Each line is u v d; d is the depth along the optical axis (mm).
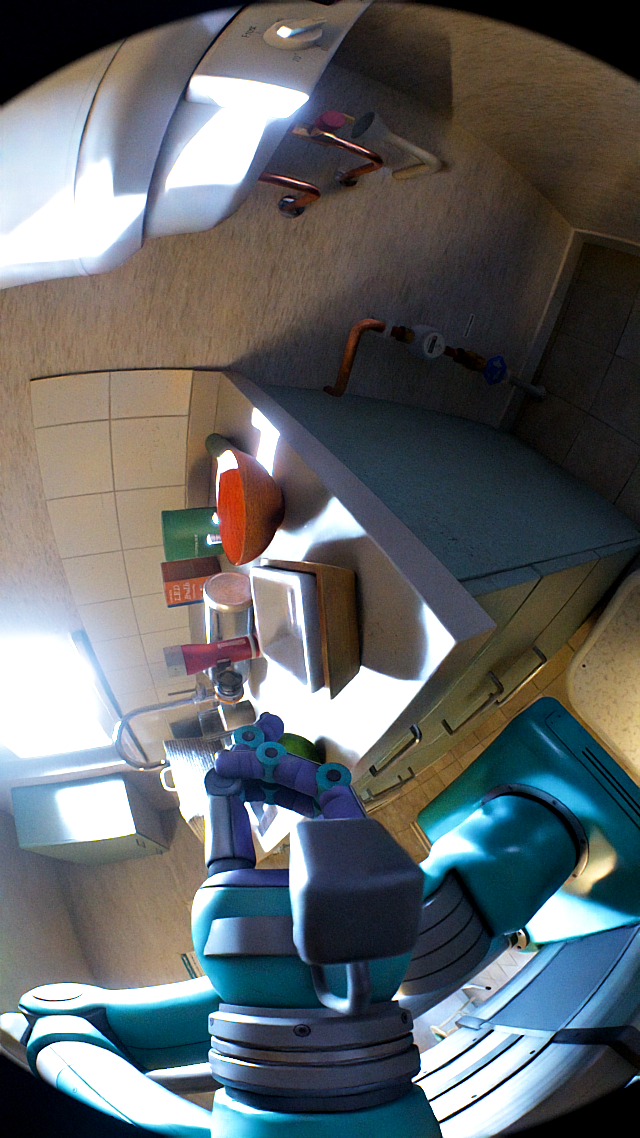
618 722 599
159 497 656
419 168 306
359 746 290
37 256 120
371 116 190
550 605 417
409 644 215
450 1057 88
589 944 163
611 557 457
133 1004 81
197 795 1082
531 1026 87
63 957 768
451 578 223
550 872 195
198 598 673
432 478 417
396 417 633
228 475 377
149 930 1373
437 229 475
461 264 554
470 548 307
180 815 2147
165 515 550
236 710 607
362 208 406
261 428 388
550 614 457
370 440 468
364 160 322
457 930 163
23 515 514
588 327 671
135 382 480
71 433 474
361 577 252
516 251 554
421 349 597
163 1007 87
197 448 619
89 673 838
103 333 397
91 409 468
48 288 288
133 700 1058
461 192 409
